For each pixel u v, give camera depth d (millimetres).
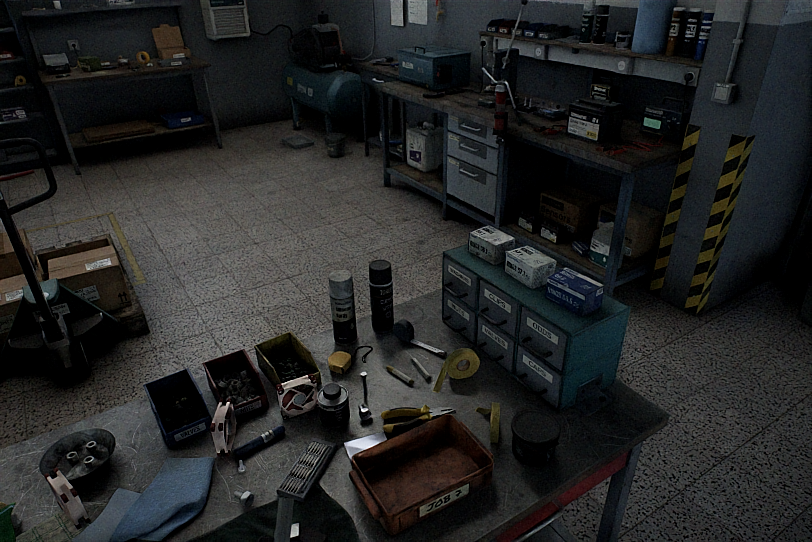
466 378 1466
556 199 3703
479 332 1538
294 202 4727
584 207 3587
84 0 5488
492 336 1489
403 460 1228
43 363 2913
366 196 4807
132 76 5362
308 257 3865
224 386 1424
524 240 3627
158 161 5761
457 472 1197
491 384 1444
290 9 6572
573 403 1367
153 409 1286
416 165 4809
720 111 2703
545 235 3611
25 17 5264
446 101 3989
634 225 3274
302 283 3561
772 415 2477
